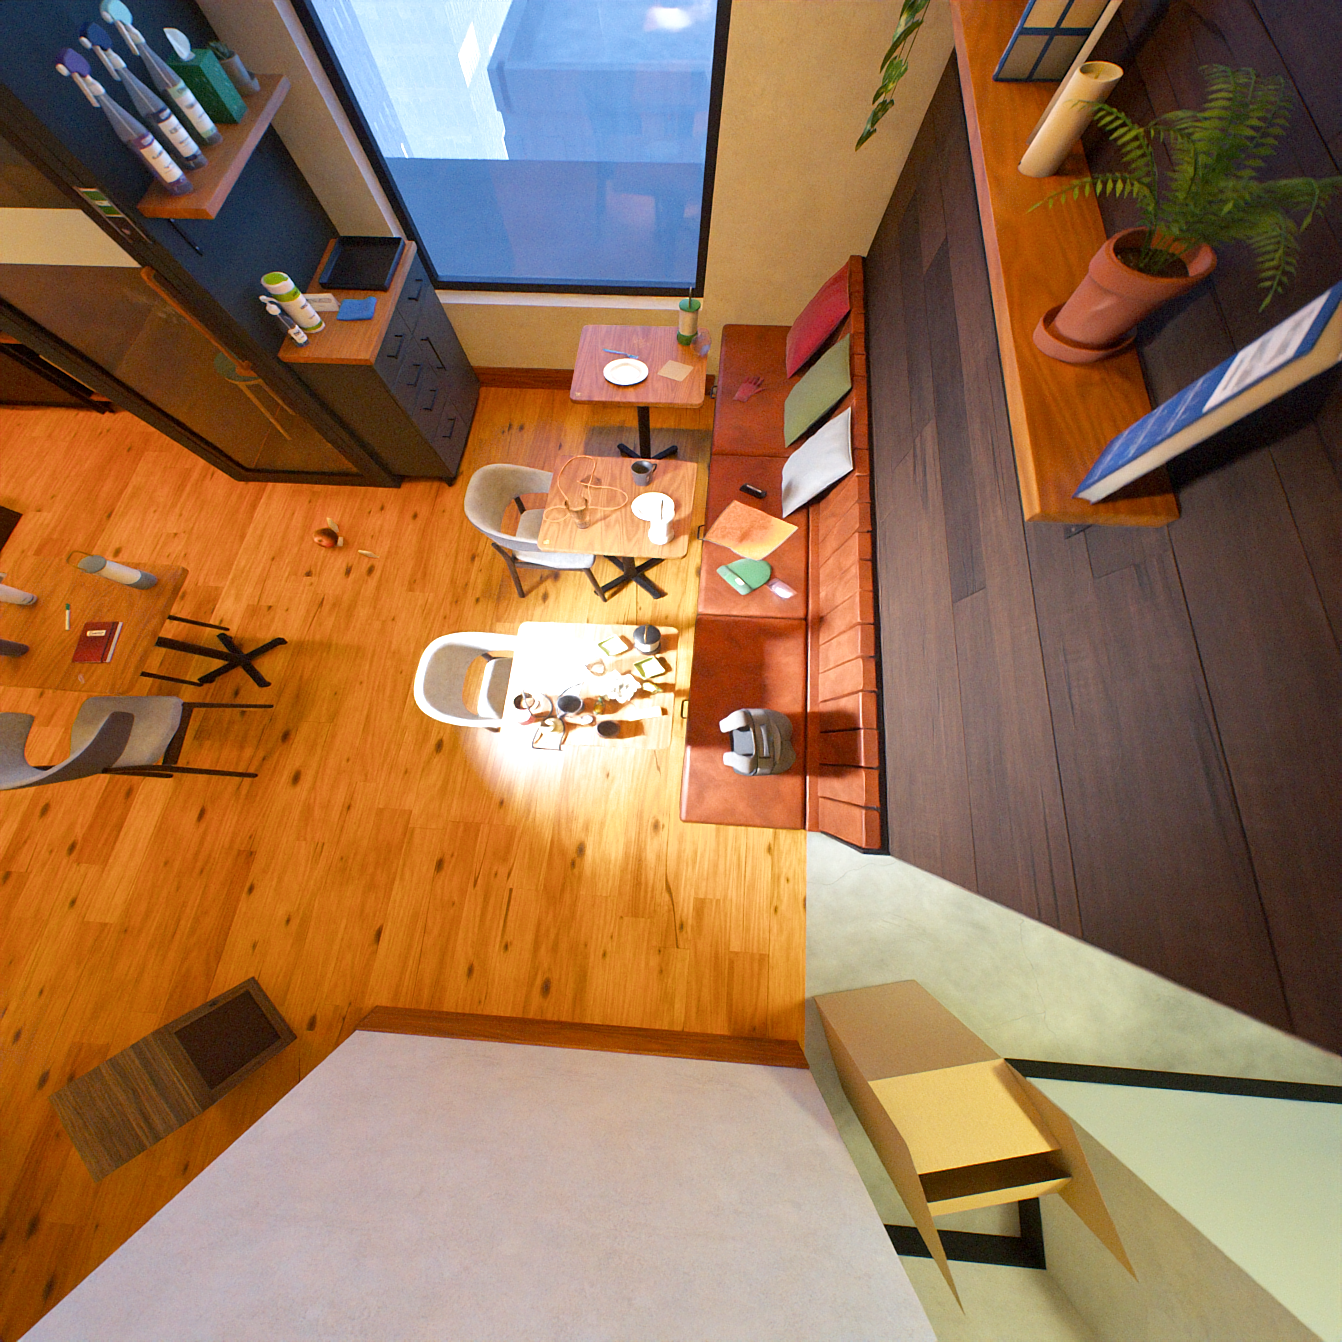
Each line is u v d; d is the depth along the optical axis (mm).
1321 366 415
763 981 1924
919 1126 1316
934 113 1506
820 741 1708
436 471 2535
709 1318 934
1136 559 687
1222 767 555
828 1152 1350
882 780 1364
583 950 1969
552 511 1756
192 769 1914
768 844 2081
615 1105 1477
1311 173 530
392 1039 1729
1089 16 845
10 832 2150
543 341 2554
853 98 1548
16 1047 1899
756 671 1808
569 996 1920
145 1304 899
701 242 2089
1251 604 544
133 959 1987
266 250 1723
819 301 2002
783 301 2247
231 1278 950
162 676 2166
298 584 2508
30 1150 1797
